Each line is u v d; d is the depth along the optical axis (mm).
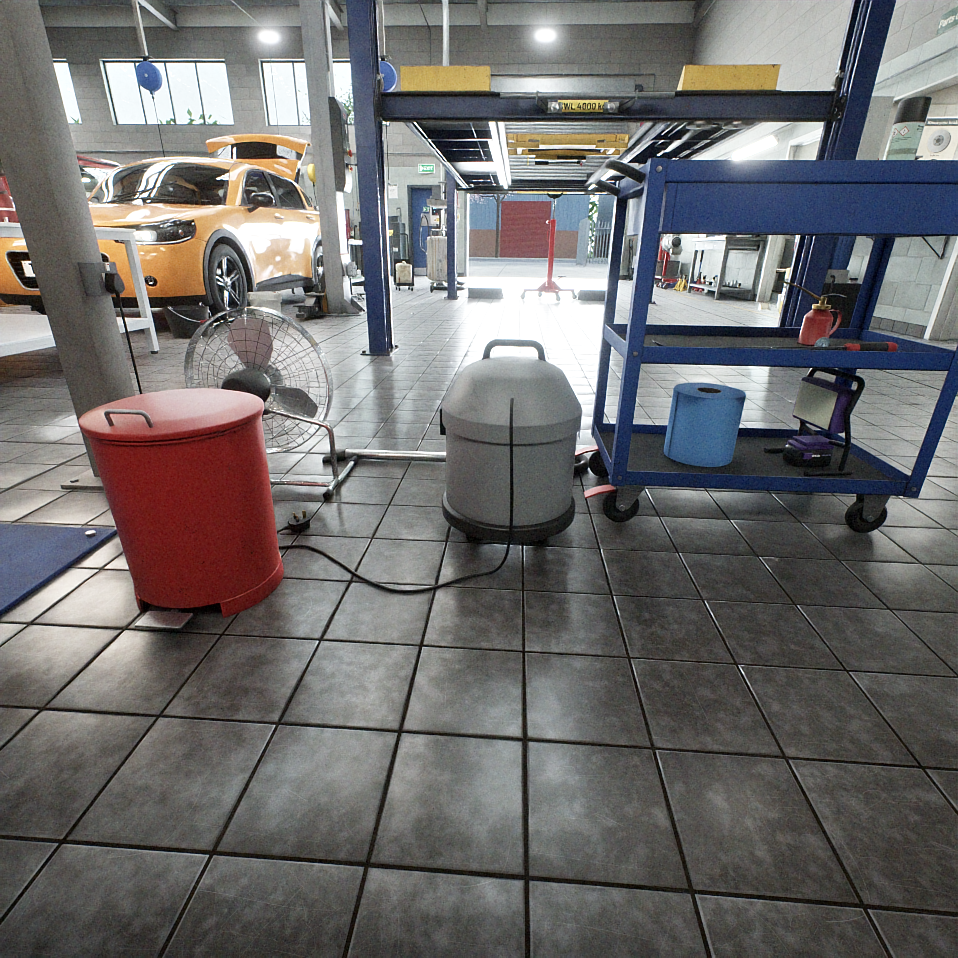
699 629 1080
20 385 2817
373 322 3687
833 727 862
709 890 641
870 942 595
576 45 11931
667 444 1574
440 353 3851
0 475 1738
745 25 9093
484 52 12091
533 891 636
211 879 643
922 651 1030
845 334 1618
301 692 913
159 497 962
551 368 1256
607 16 11699
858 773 787
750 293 8312
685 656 1008
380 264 3537
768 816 725
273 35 10728
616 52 11933
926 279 4839
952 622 1113
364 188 3368
